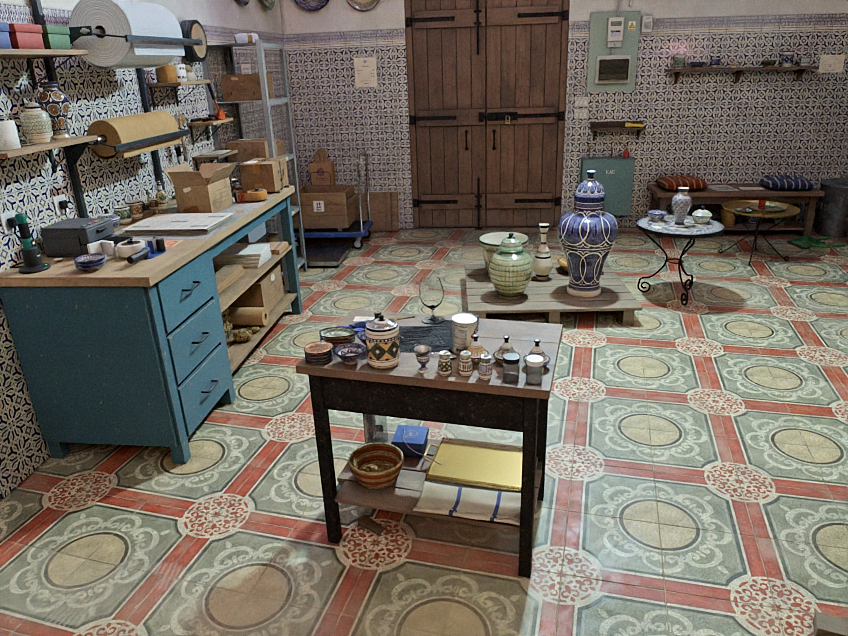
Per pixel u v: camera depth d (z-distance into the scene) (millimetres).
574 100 5910
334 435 2944
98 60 2872
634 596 1995
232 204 3638
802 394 3124
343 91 6110
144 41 2851
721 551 2158
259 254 3757
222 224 3174
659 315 4146
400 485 2253
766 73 5636
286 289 4879
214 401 3034
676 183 5698
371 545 2257
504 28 5752
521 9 5657
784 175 5824
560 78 5858
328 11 5859
